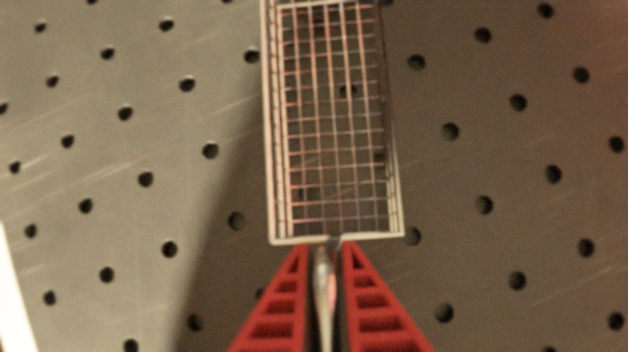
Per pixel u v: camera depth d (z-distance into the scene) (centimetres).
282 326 10.8
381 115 27.3
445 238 25.9
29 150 29.8
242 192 27.6
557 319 24.4
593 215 25.1
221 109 28.6
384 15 28.4
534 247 25.2
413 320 25.4
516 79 26.9
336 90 28.0
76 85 30.1
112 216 28.3
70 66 30.4
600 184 25.3
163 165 28.5
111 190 28.6
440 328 25.1
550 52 26.9
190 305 26.9
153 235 27.8
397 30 28.2
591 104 26.1
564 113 26.2
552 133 26.1
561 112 26.2
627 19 26.6
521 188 25.8
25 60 31.0
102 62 30.2
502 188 26.0
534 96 26.6
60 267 28.2
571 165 25.7
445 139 28.0
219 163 28.1
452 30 27.8
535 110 26.4
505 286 25.1
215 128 28.5
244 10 29.6
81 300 27.7
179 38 29.8
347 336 10.1
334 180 27.1
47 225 28.8
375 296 11.5
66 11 31.2
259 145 28.0
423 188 26.5
